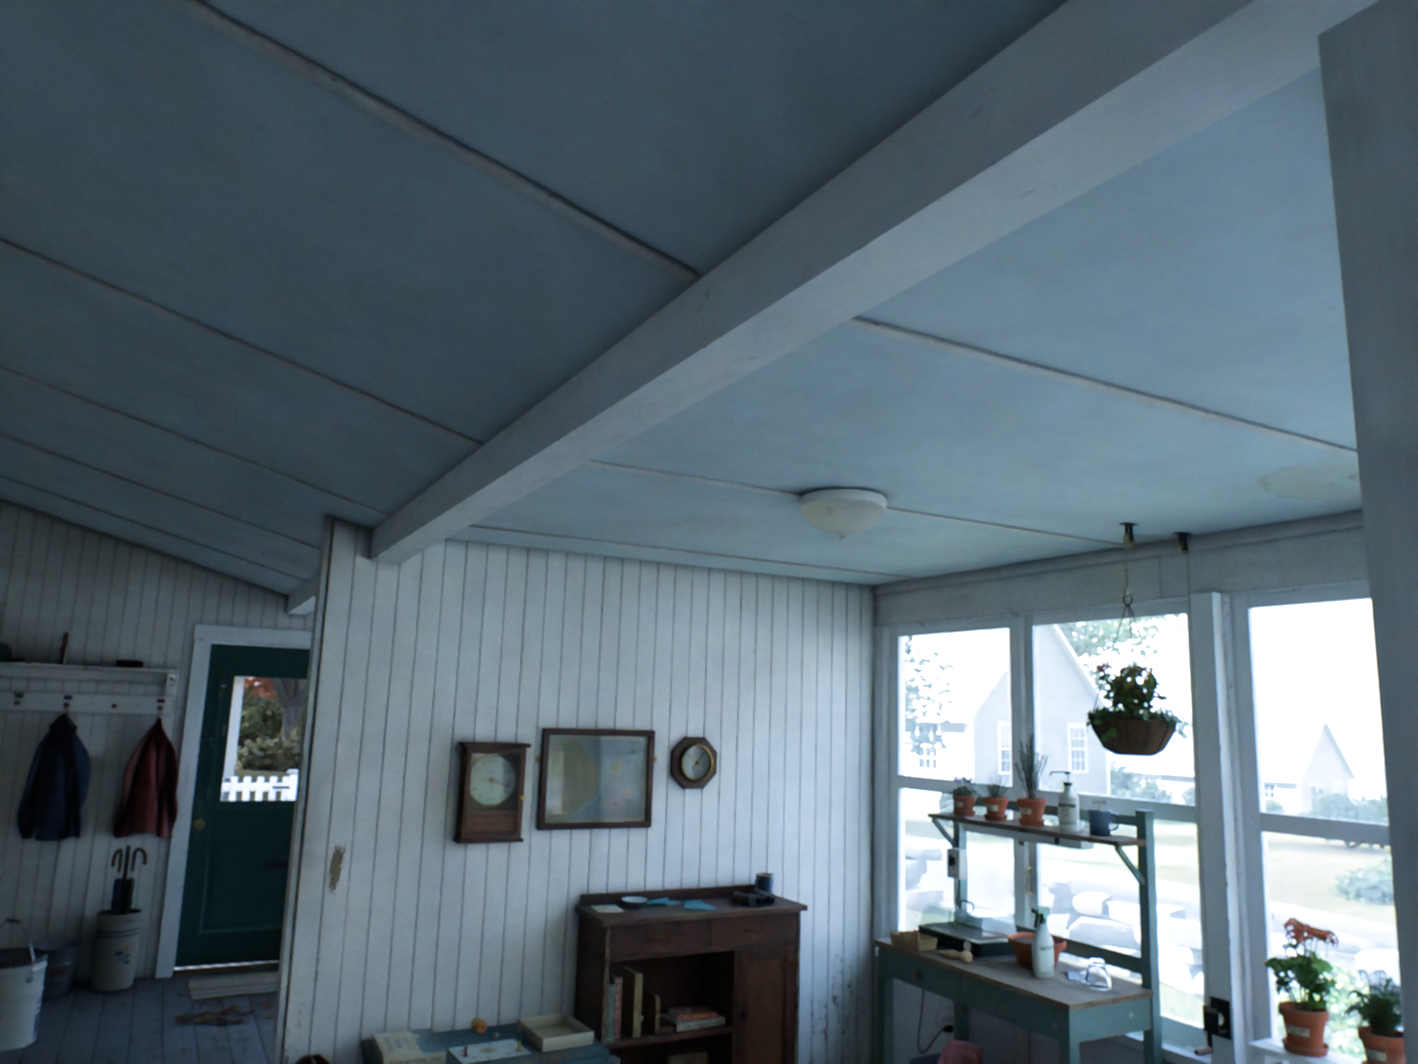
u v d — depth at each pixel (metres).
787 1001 4.276
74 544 6.112
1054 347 1.826
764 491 3.051
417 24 1.206
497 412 2.389
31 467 4.695
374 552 3.933
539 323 1.885
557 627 4.342
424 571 4.101
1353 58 0.647
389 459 3.003
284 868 6.547
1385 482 0.601
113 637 6.142
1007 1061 4.082
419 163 1.487
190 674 6.303
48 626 5.986
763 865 4.657
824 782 4.883
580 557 4.439
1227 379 1.960
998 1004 3.499
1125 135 0.953
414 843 3.929
